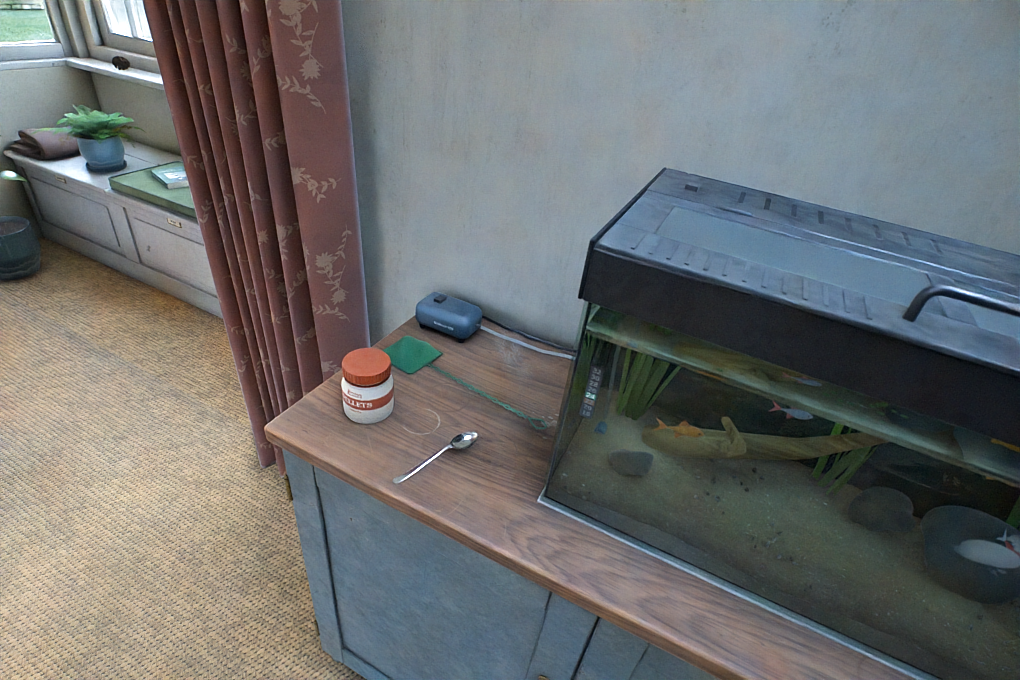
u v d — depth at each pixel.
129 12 2.362
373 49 0.887
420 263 1.065
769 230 0.545
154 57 2.398
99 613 1.201
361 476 0.680
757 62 0.656
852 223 0.596
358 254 1.062
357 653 1.046
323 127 0.885
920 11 0.566
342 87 0.880
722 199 0.613
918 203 0.649
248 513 1.467
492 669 0.811
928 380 0.395
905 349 0.393
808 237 0.538
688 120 0.723
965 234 0.641
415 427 0.763
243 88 0.869
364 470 0.687
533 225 0.909
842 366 0.420
